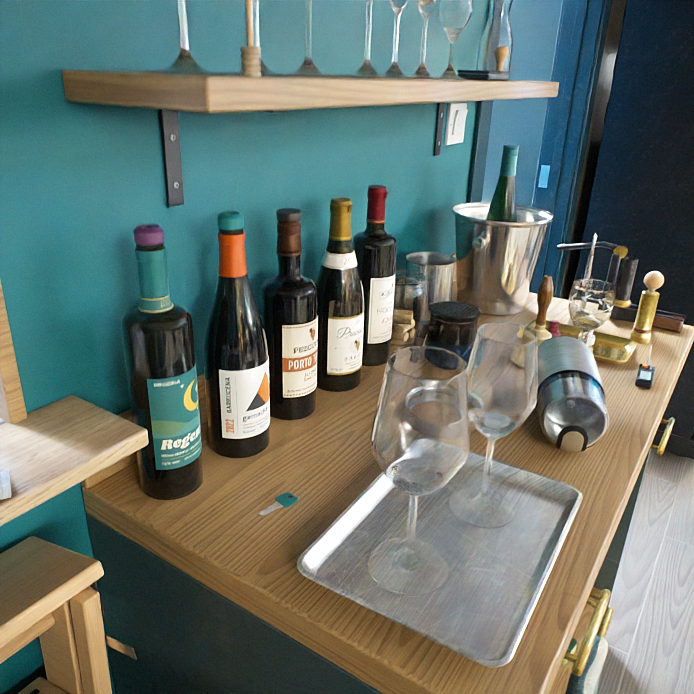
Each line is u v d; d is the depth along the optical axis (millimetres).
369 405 958
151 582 730
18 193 605
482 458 806
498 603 604
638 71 2132
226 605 655
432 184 1344
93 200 674
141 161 713
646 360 1145
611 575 1588
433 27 1183
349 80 673
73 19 607
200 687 745
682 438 2439
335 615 587
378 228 1198
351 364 979
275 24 836
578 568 653
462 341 1049
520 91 1096
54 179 632
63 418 662
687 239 2211
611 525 719
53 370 685
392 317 1079
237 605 645
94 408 683
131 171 705
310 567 634
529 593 612
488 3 1349
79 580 603
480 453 846
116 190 695
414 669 537
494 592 617
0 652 622
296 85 603
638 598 1806
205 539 676
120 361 759
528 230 1240
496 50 1178
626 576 1884
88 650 643
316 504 736
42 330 662
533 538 691
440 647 558
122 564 757
